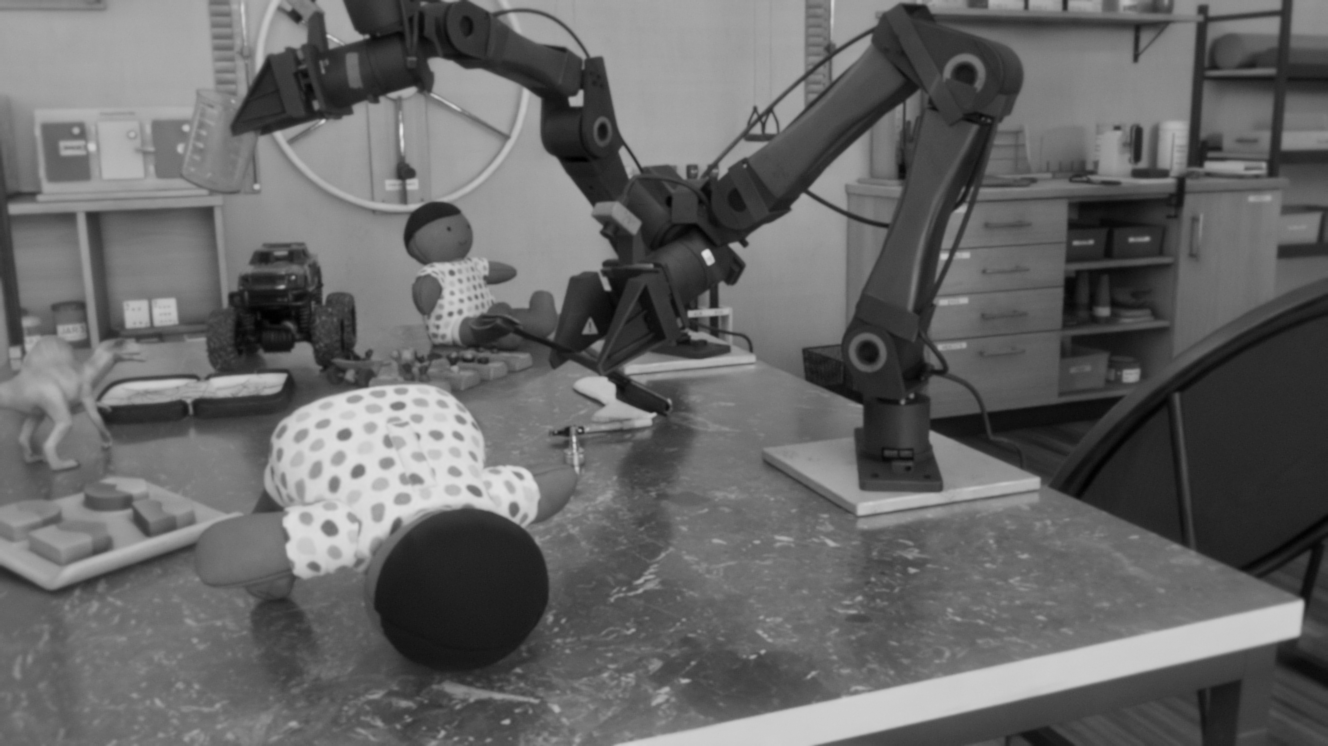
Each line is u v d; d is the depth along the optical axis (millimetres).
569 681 753
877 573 922
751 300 4260
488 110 3795
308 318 1689
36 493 1144
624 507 1084
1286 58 4377
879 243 4140
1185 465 1716
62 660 788
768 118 4150
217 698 735
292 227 3647
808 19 4103
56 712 718
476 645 732
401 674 765
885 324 1117
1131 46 4649
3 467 1231
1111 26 4597
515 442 1303
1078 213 4690
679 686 745
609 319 1219
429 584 722
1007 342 4012
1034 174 4345
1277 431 1952
